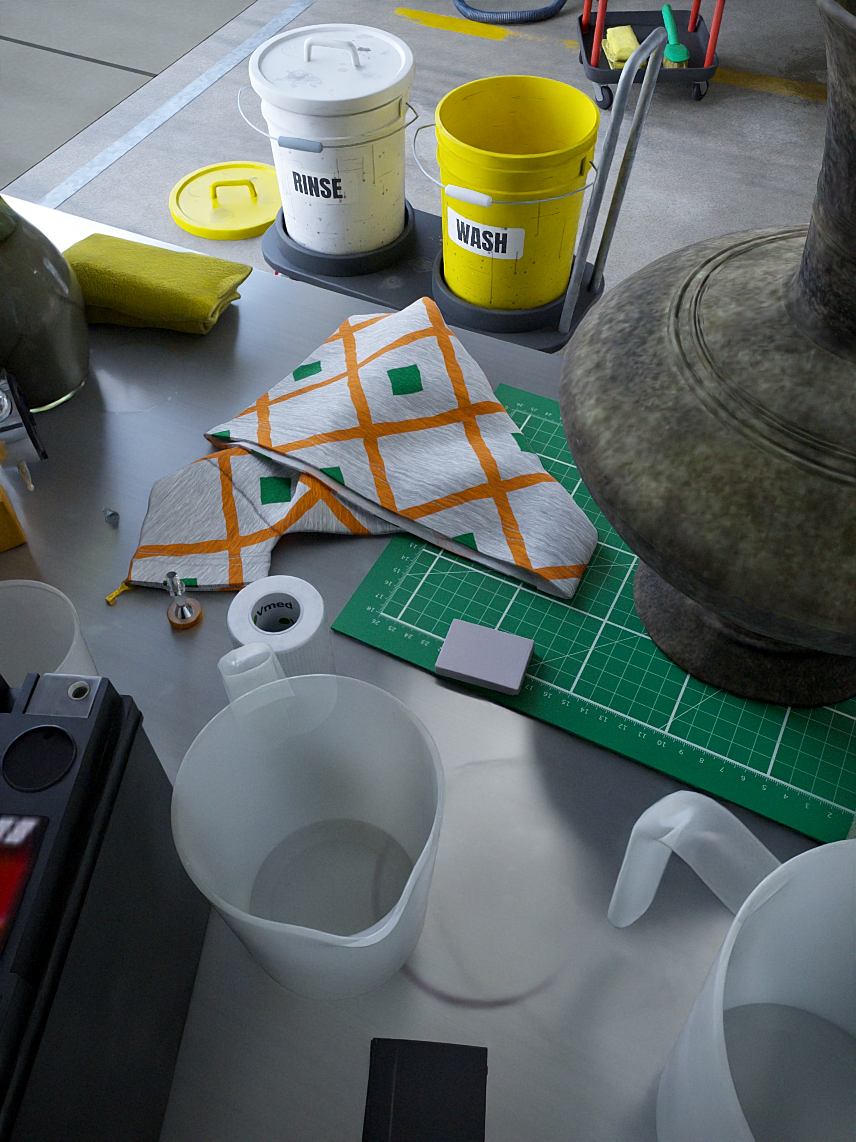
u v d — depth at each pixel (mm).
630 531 368
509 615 513
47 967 257
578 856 434
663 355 382
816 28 2968
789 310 367
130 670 498
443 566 534
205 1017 394
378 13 3083
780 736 466
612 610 514
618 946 409
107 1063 306
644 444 368
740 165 2495
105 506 569
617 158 2526
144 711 482
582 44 2679
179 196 2398
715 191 2422
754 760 458
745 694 477
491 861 432
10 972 246
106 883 294
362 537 552
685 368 372
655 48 1558
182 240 2316
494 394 622
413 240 2119
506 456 554
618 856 433
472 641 493
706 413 360
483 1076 374
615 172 2484
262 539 541
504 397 620
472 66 2855
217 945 411
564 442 594
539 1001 396
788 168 2482
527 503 541
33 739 287
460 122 1850
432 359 587
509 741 470
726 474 349
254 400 626
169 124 2660
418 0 3139
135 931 323
